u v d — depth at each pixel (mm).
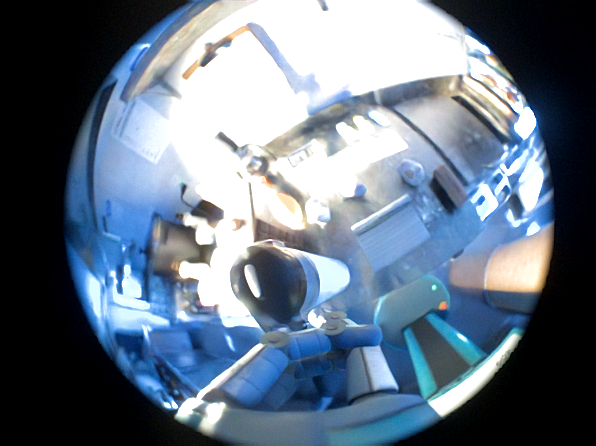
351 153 425
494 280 439
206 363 974
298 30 198
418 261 267
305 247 390
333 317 83
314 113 479
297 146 534
